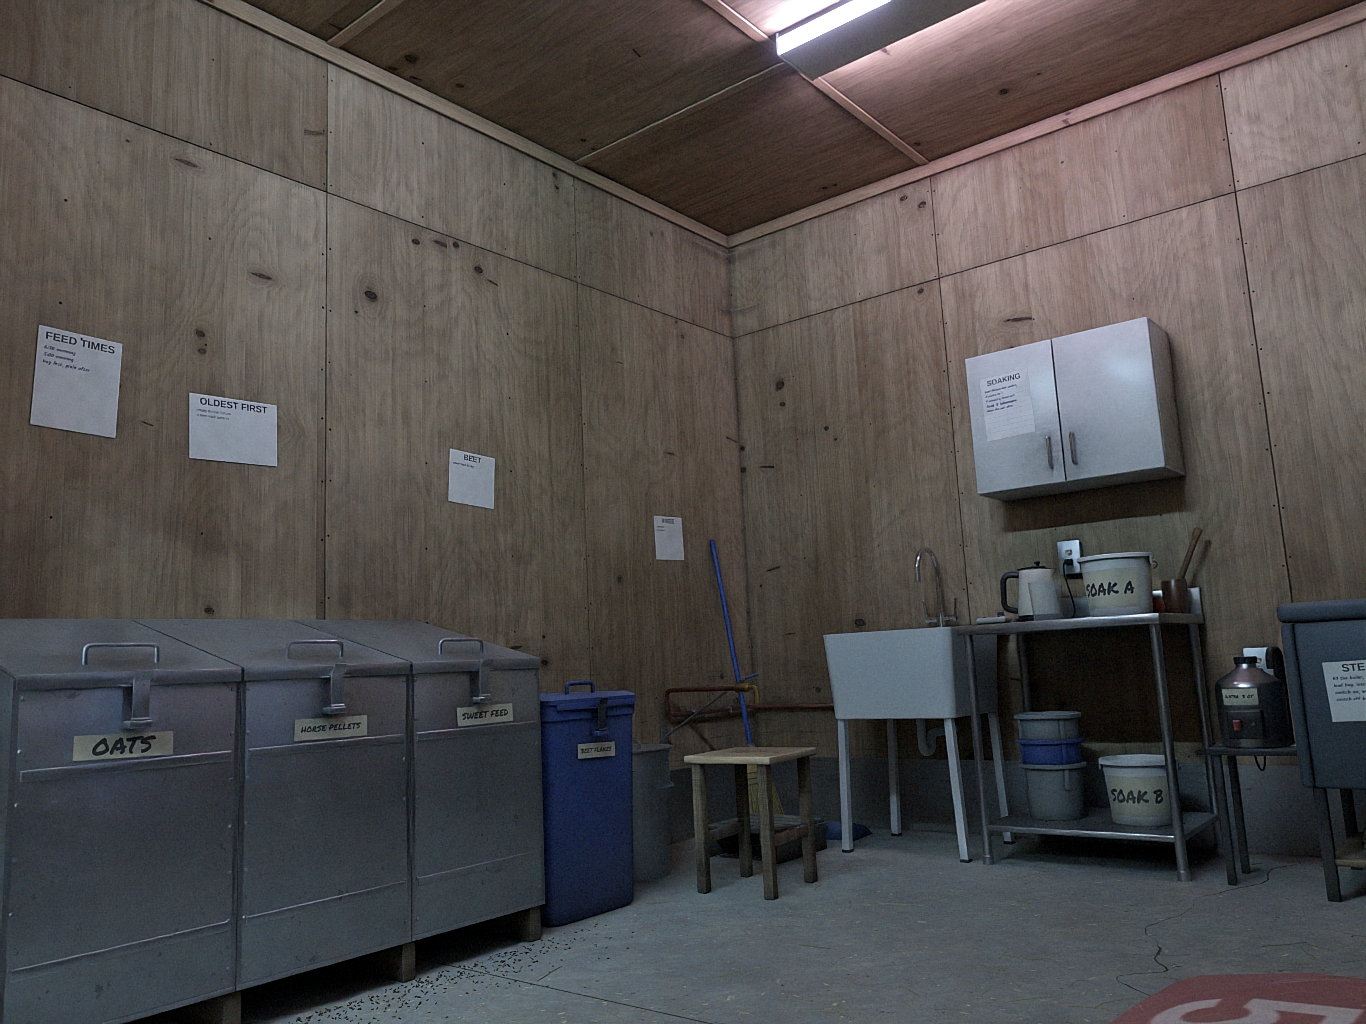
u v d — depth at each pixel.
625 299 4.762
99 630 2.580
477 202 4.123
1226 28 3.828
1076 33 3.813
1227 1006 0.368
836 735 4.806
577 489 4.346
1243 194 3.912
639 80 3.978
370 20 3.521
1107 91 4.223
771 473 5.172
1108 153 4.249
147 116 3.117
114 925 2.114
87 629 2.572
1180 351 4.004
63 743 2.086
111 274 2.972
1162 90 4.117
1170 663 3.927
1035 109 4.336
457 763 2.830
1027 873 3.549
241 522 3.176
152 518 2.969
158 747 2.224
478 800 2.869
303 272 3.463
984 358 4.207
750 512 5.232
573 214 4.561
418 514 3.695
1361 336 3.630
